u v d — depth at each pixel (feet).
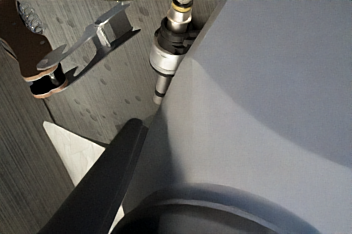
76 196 0.272
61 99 1.627
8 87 1.578
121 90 1.414
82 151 1.278
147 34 1.214
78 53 1.420
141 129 0.327
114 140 0.312
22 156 1.677
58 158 1.784
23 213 1.737
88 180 0.282
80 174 1.296
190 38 1.081
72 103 1.604
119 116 1.499
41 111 1.686
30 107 1.652
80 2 1.280
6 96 1.581
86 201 0.272
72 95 1.575
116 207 0.281
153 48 1.113
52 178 1.788
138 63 1.300
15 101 1.608
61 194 1.834
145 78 1.321
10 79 1.576
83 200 0.272
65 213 0.262
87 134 1.671
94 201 0.275
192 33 1.079
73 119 1.662
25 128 1.658
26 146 1.678
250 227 0.293
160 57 1.105
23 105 1.632
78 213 0.266
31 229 1.778
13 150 1.647
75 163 1.300
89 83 1.482
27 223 1.759
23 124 1.649
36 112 1.673
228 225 0.293
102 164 0.294
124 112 1.472
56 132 1.321
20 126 1.643
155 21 1.171
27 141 1.676
